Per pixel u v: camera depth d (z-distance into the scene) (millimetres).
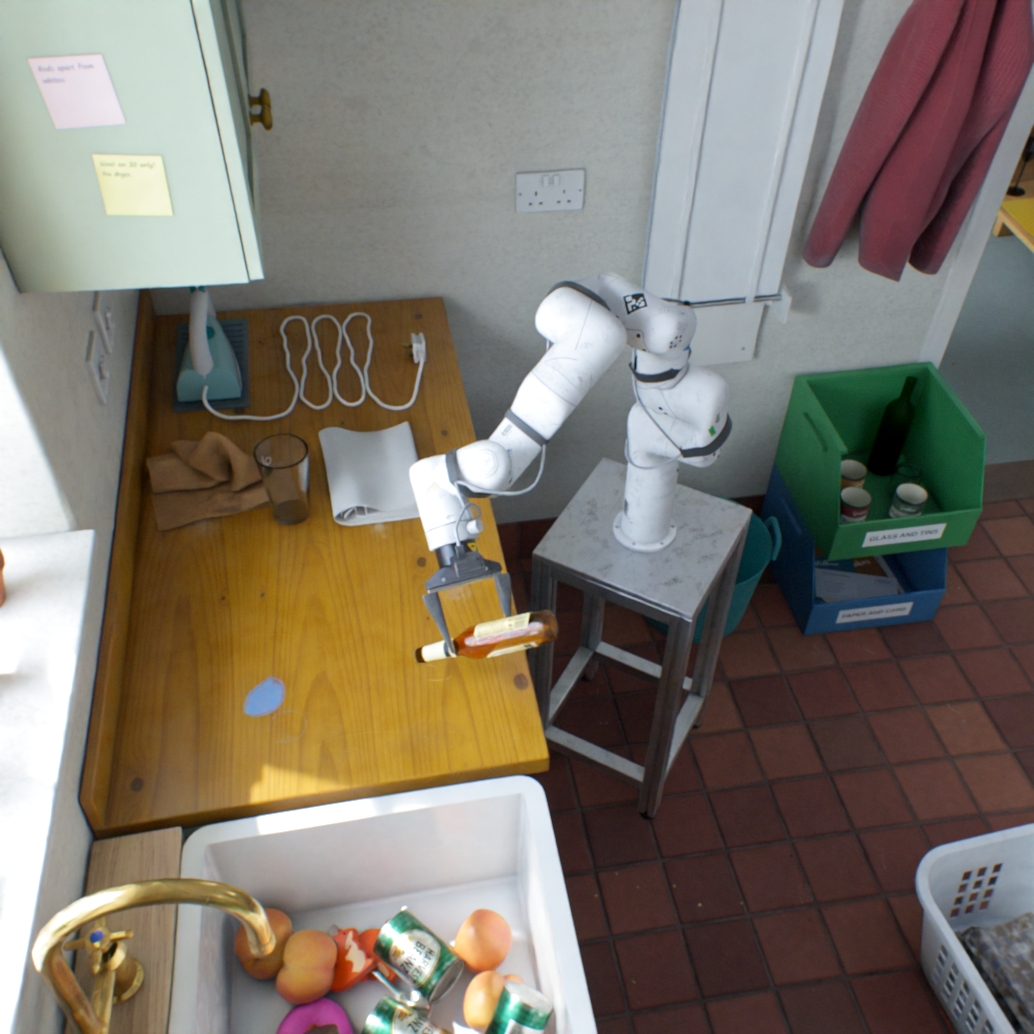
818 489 2713
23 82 1273
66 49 1256
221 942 1530
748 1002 2241
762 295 2584
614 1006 2226
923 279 2671
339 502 1882
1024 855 2269
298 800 1527
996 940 2208
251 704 1625
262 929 1123
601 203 2360
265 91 1697
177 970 1362
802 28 2125
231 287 2339
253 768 1549
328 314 2356
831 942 2336
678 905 2377
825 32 2142
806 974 2285
